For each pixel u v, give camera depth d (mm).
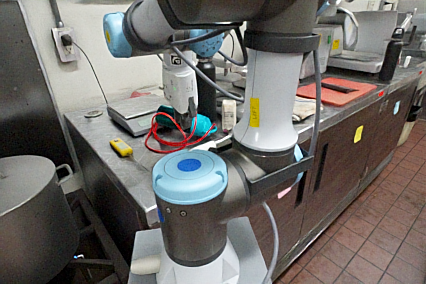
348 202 1607
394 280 1302
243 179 312
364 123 1251
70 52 929
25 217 593
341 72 1620
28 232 606
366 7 2455
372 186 1998
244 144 322
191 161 302
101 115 987
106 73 1075
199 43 402
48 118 984
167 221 288
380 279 1307
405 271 1346
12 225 573
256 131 314
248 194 314
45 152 1018
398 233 1574
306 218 1165
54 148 1036
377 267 1368
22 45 857
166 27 276
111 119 948
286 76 277
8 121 904
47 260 666
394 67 1379
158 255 363
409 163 2290
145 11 280
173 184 263
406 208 1772
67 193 1036
